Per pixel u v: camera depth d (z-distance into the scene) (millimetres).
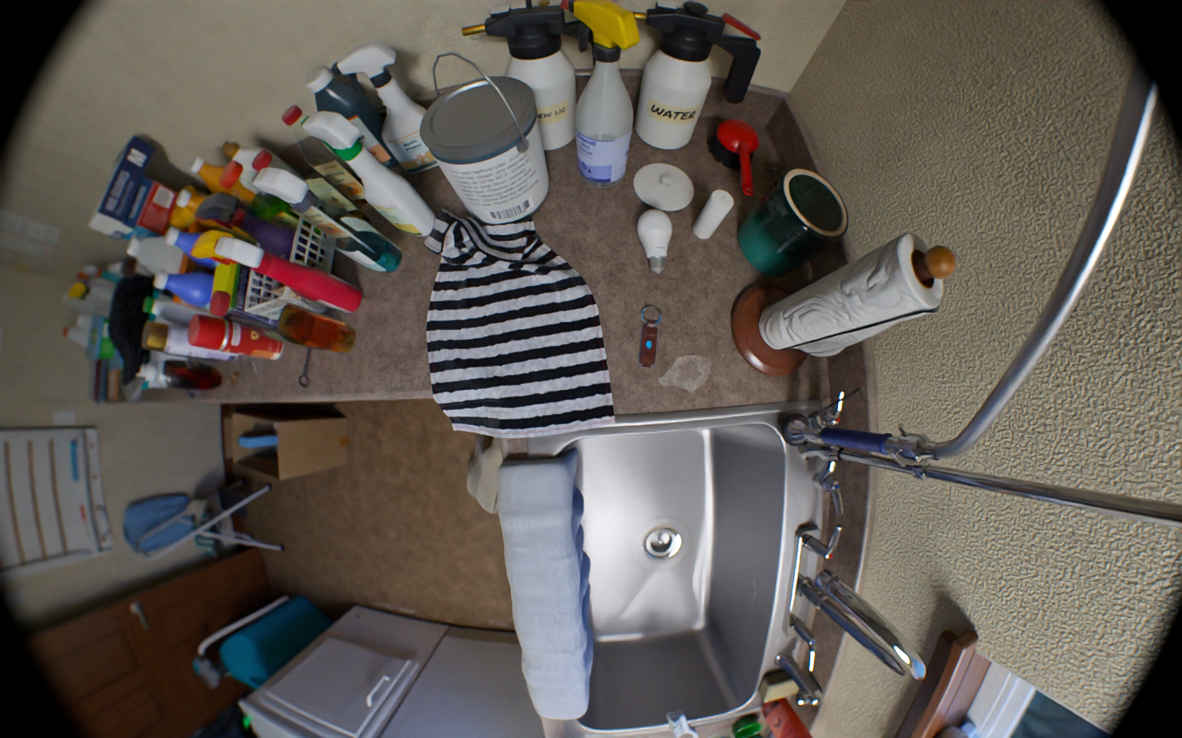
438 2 248
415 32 289
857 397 402
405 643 1035
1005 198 129
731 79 361
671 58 325
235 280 342
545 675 396
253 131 330
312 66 270
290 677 577
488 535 1321
